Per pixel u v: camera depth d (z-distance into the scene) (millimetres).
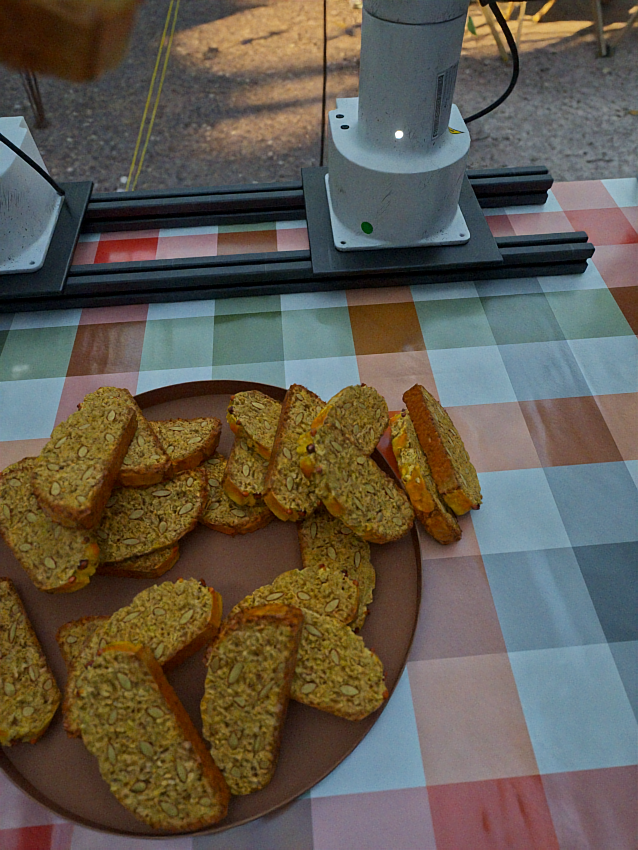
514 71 482
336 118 509
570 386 461
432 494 360
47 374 478
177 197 588
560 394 456
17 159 482
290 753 309
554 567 370
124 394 404
